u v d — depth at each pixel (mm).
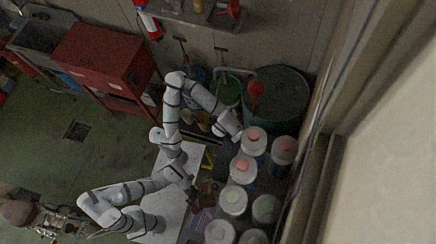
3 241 2402
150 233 1730
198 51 2019
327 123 473
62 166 2616
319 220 433
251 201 834
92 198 972
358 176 455
